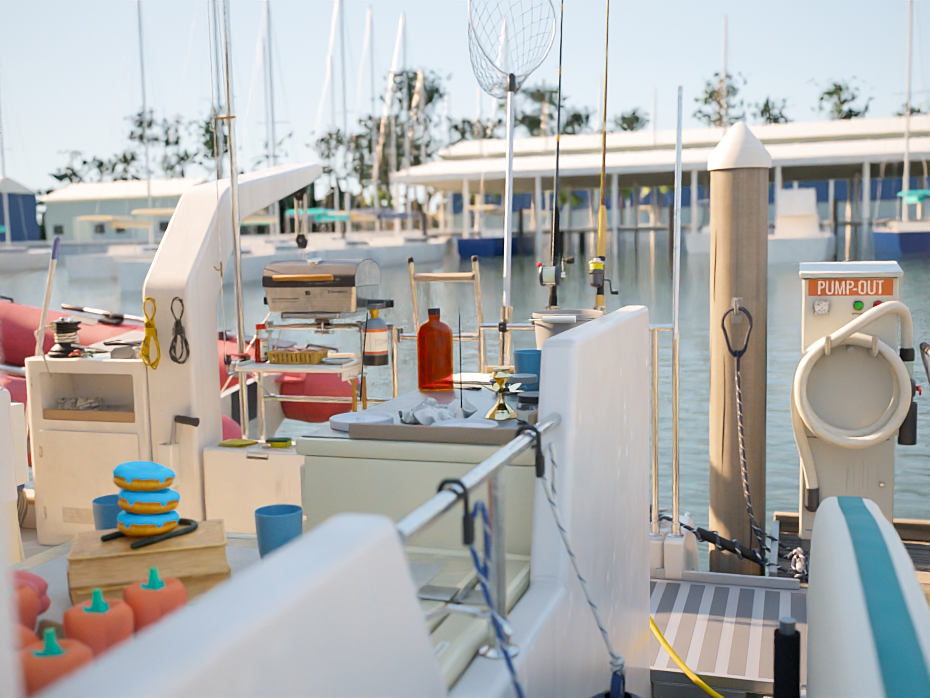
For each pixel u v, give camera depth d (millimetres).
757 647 3051
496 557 1451
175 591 1448
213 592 783
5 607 541
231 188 4132
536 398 2067
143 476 1631
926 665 940
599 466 2039
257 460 3933
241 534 2047
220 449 3997
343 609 879
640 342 2565
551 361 1828
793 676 1618
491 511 1446
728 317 4029
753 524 3977
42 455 4239
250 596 771
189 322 3986
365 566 923
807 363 3758
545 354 1835
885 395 3818
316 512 2025
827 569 1340
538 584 1759
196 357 4024
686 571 3656
